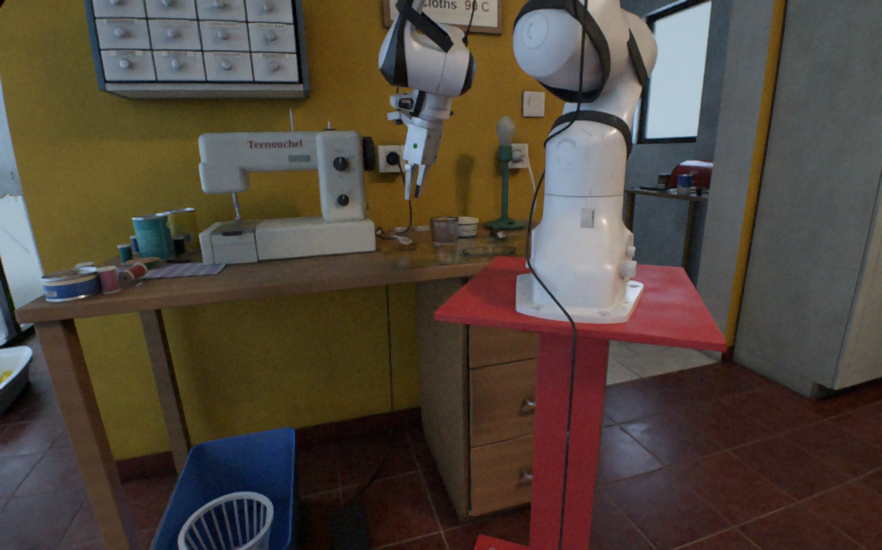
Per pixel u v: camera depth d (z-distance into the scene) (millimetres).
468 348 1070
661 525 1185
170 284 838
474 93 1414
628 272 566
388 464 1453
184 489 1051
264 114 1247
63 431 1644
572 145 568
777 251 1840
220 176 974
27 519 1214
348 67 1281
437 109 914
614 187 581
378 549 1133
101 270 774
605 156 564
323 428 1552
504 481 1155
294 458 1120
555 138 590
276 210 1325
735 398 1788
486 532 1180
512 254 1017
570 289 541
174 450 1311
